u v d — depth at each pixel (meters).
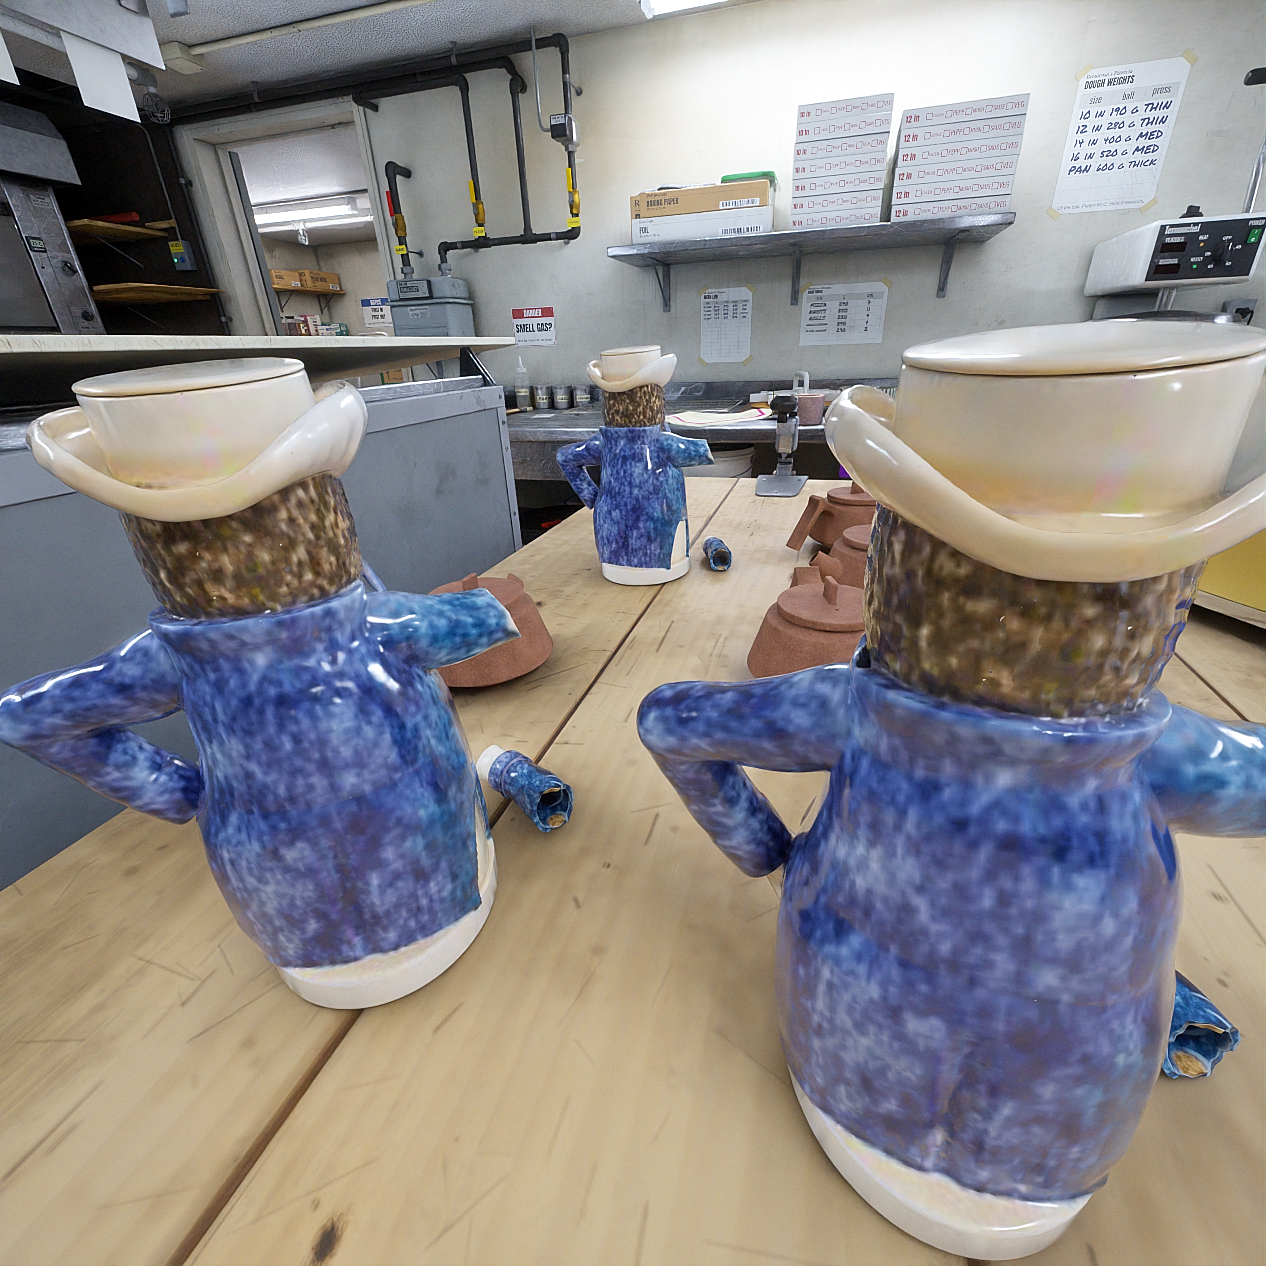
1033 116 1.894
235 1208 0.198
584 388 2.538
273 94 2.378
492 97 2.285
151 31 0.823
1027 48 1.835
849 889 0.173
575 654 0.549
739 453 2.008
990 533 0.111
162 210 2.855
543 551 0.833
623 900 0.303
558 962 0.273
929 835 0.150
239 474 0.178
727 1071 0.230
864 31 1.920
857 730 0.164
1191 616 0.576
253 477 0.179
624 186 2.287
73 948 0.289
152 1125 0.220
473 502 1.023
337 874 0.239
